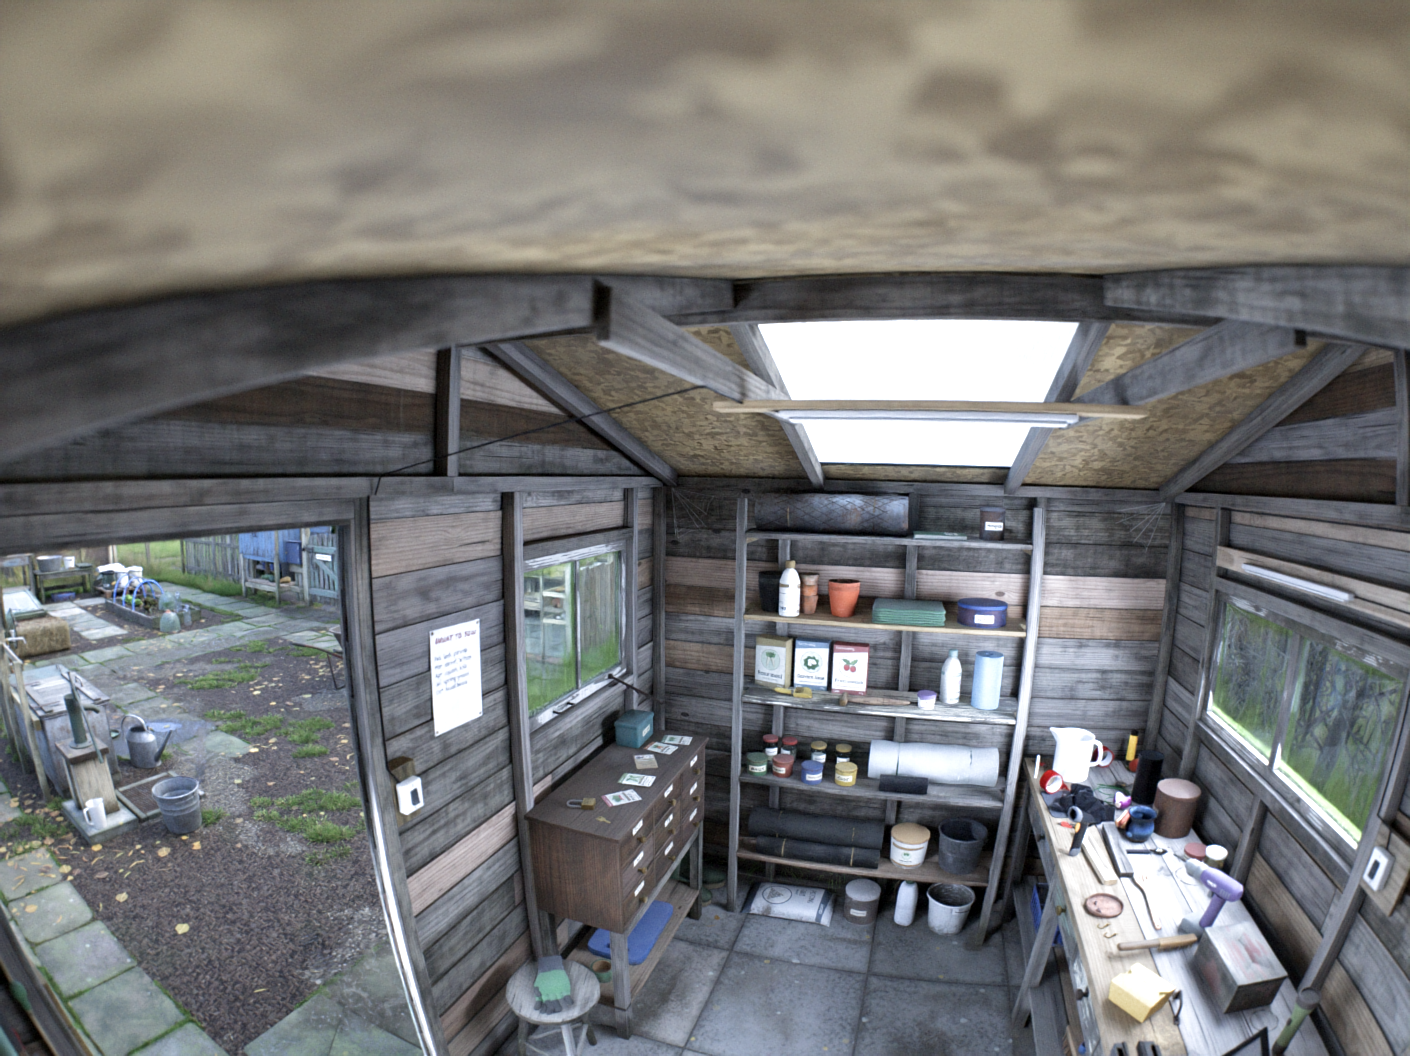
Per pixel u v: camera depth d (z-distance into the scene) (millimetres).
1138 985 1022
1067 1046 1417
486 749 1774
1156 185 206
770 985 2162
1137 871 1532
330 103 95
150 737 3230
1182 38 75
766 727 2899
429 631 1550
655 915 2345
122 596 7172
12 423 181
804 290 1258
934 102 133
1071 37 85
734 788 2622
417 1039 1691
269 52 67
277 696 4909
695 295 1066
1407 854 661
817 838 2628
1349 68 60
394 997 1883
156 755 3222
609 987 1932
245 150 105
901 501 2433
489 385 1761
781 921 2590
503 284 560
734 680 2595
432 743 1550
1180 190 208
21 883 1598
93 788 2368
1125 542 2372
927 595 2646
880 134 166
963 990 2040
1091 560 2419
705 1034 1888
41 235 97
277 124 97
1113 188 224
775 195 273
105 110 60
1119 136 145
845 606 2522
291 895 2367
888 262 858
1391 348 860
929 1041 1787
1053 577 2470
